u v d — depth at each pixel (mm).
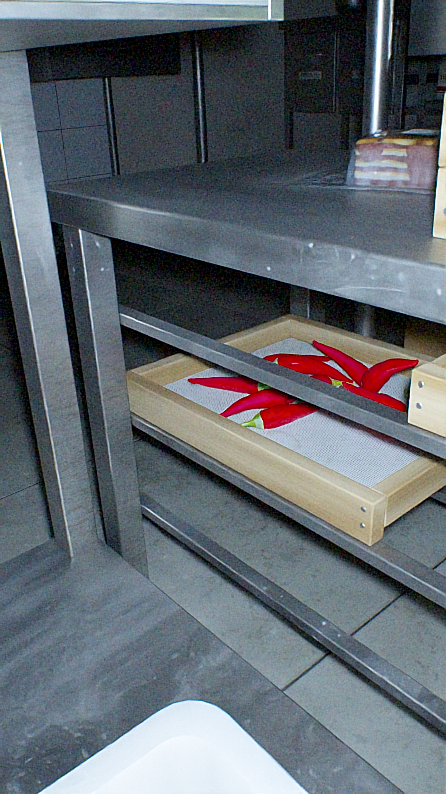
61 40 412
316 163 792
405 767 752
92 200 645
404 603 980
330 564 1064
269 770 371
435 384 479
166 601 706
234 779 373
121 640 660
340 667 881
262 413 738
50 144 2802
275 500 658
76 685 614
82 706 593
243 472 692
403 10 2863
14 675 627
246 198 603
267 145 3590
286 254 474
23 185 609
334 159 818
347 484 594
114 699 598
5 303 2353
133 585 730
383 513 581
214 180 706
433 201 556
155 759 387
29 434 1489
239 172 751
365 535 584
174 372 866
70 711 589
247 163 817
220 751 383
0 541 1150
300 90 3417
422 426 500
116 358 784
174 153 3223
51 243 644
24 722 580
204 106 2439
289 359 843
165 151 3187
